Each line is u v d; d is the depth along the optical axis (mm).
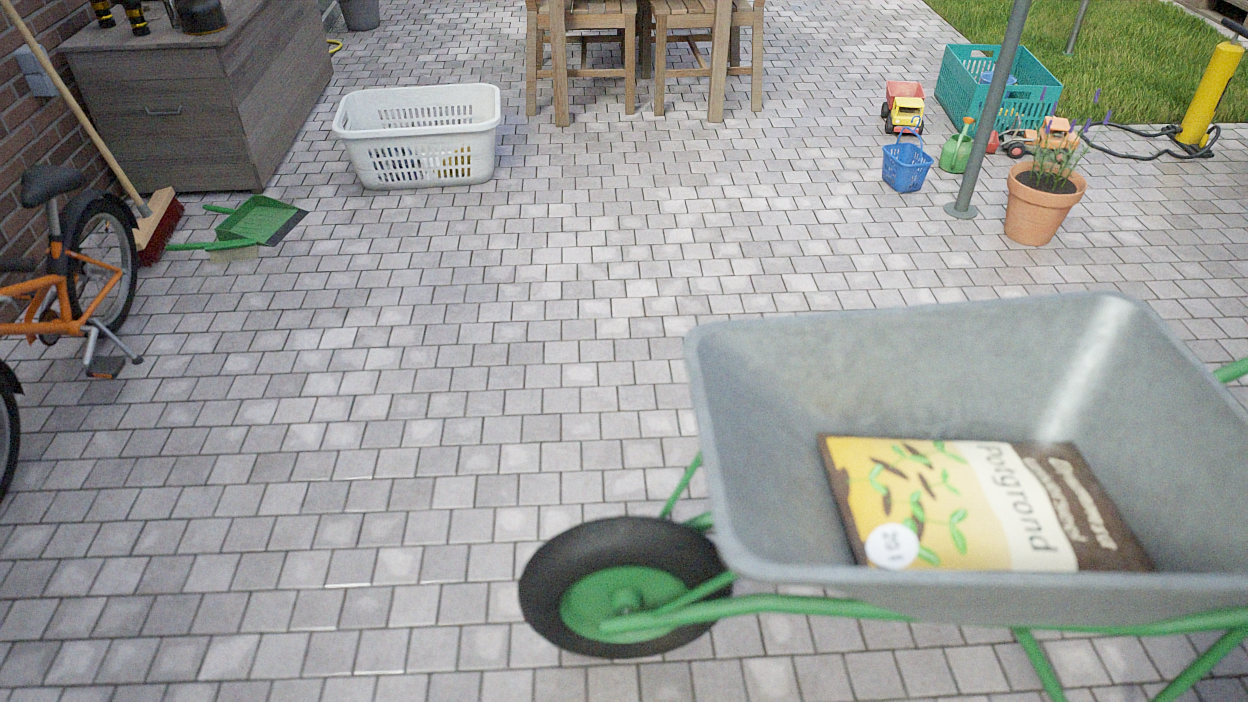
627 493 1859
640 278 2541
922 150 2942
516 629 1590
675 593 1421
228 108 2744
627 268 2577
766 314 2385
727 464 1140
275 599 1645
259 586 1669
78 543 1754
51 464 1937
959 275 2536
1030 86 3141
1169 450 1290
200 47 2607
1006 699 1469
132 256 2396
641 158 3179
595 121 3456
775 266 2580
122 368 2087
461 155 2913
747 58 4037
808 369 1409
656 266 2585
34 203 1888
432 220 2821
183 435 2011
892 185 2963
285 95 3196
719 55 3245
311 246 2699
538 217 2834
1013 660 1528
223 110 2748
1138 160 3153
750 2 4769
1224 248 2653
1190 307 2398
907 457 1345
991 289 2476
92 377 2048
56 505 1837
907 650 1548
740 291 2475
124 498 1853
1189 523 1228
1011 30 2424
